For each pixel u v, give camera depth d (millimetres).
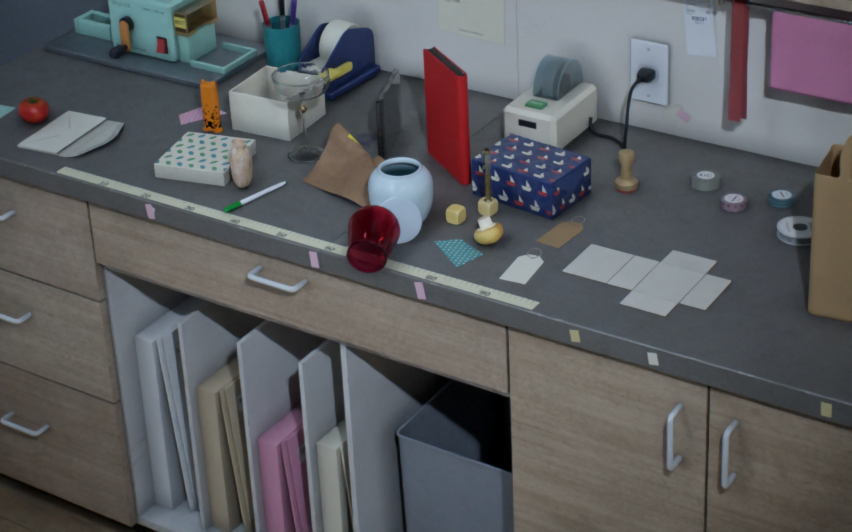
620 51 3374
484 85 3581
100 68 3795
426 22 3602
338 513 3428
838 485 2674
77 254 3451
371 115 3523
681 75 3321
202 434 3563
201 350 3511
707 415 2764
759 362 2691
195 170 3294
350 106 3565
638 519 2918
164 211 3237
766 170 3236
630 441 2865
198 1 3789
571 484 2970
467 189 3228
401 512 3475
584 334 2807
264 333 3428
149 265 3347
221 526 3641
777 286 2881
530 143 3223
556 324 2831
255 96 3437
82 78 3753
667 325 2795
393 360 3336
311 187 3265
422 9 3595
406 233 3055
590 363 2849
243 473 3586
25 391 3714
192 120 3542
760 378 2655
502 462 3708
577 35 3414
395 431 3394
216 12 3909
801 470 2701
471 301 2911
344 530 3448
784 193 3124
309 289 3136
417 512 3384
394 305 3038
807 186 3175
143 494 3692
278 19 3755
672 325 2794
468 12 3534
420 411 3393
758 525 2786
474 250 3031
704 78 3296
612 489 2925
